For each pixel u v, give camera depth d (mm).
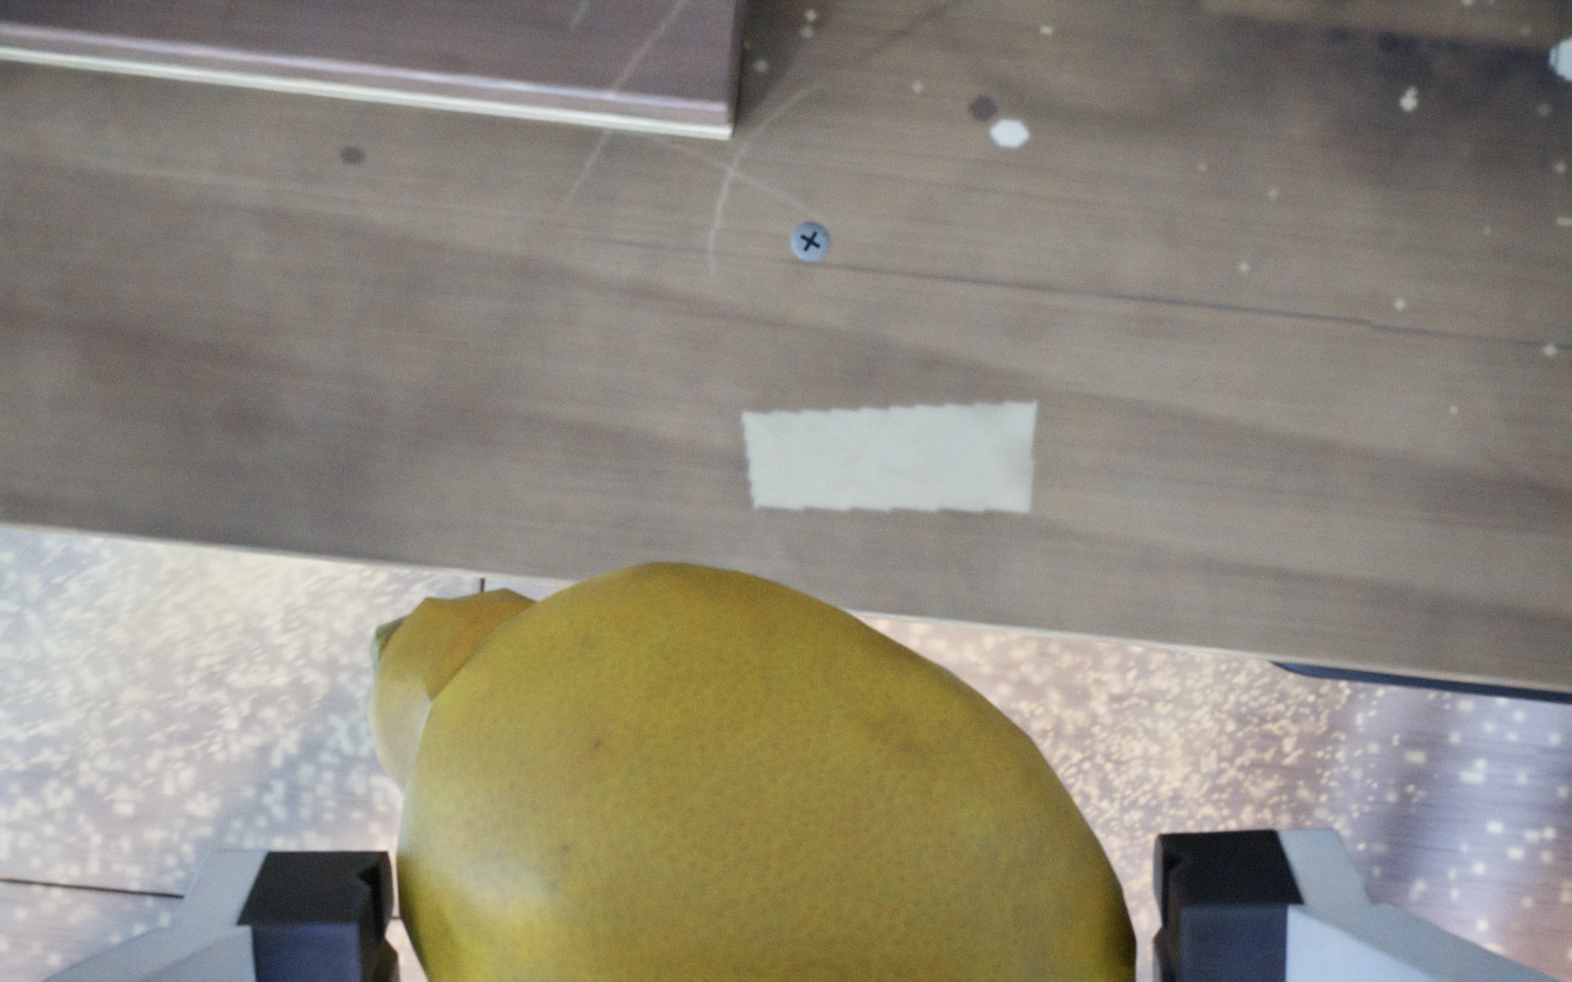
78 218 476
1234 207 480
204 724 1358
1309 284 480
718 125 466
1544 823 1372
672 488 479
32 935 1359
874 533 480
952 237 479
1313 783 1370
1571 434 482
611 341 478
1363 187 480
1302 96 479
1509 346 481
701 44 445
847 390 479
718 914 204
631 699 212
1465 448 482
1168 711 1367
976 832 209
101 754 1358
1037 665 1366
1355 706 1369
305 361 478
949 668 1365
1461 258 481
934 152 478
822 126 478
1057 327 480
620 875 206
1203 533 481
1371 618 482
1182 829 1369
